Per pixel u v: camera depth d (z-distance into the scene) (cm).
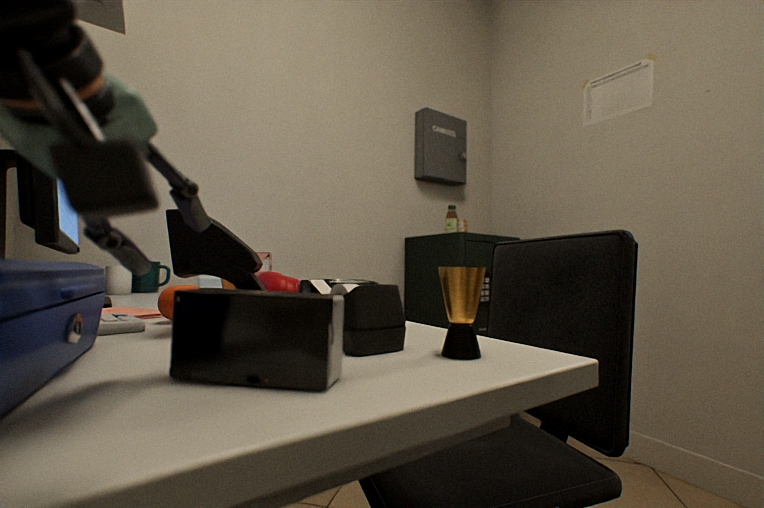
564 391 30.3
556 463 66.4
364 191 177.7
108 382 25.1
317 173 164.0
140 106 18.6
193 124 136.1
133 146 12.5
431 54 204.3
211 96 139.8
